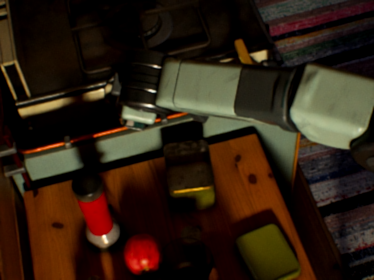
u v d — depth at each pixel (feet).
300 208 6.775
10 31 4.047
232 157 4.018
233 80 2.419
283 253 3.559
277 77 2.311
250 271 3.505
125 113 3.085
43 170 4.011
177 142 3.815
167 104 2.595
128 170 4.010
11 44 3.987
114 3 4.623
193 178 3.934
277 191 3.855
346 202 6.763
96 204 3.341
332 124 2.193
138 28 4.310
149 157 4.189
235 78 2.415
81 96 4.217
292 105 2.232
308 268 3.558
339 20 8.315
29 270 3.858
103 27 4.473
